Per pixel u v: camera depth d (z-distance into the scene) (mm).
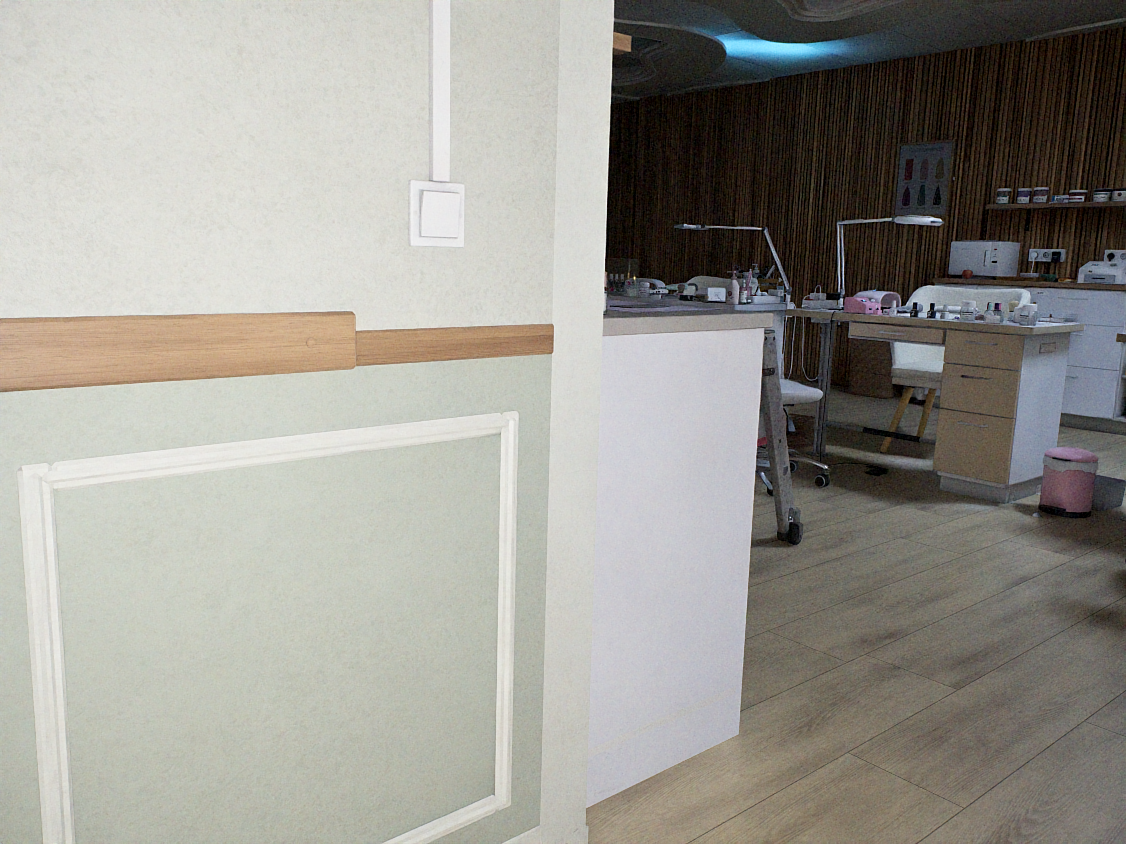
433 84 1153
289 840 1193
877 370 6958
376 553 1212
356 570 1197
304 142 1072
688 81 7990
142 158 964
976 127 6598
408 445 1213
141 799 1060
